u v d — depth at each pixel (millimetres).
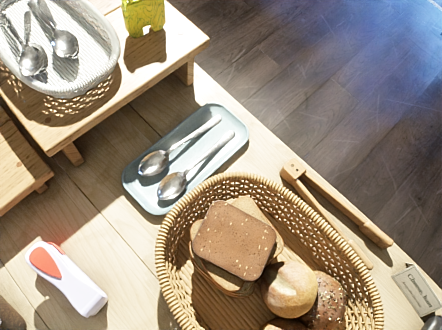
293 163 564
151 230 529
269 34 1760
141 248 517
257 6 1833
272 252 452
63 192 541
